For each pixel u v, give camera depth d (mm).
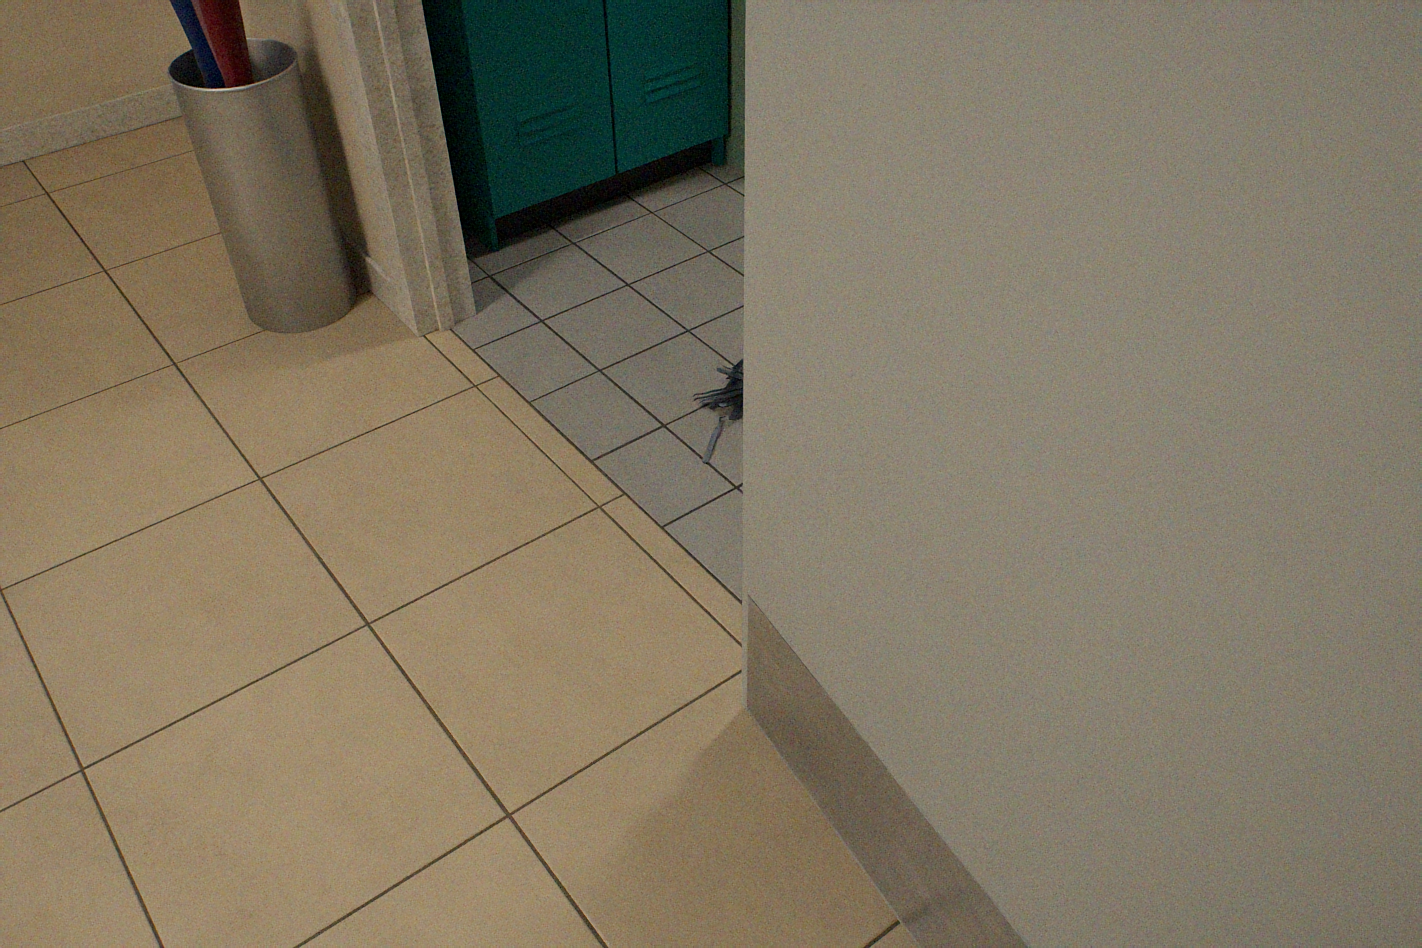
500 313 2339
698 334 2279
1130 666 852
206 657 1718
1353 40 551
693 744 1595
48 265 2488
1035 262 793
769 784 1548
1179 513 755
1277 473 676
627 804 1530
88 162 2813
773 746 1576
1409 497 607
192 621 1768
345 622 1762
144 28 2839
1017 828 1076
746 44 1024
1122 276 728
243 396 2159
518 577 1822
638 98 2492
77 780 1570
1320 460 647
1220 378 688
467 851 1485
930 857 1259
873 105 893
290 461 2026
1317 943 782
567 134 2431
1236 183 633
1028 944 1135
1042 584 912
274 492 1971
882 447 1054
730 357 2224
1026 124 756
